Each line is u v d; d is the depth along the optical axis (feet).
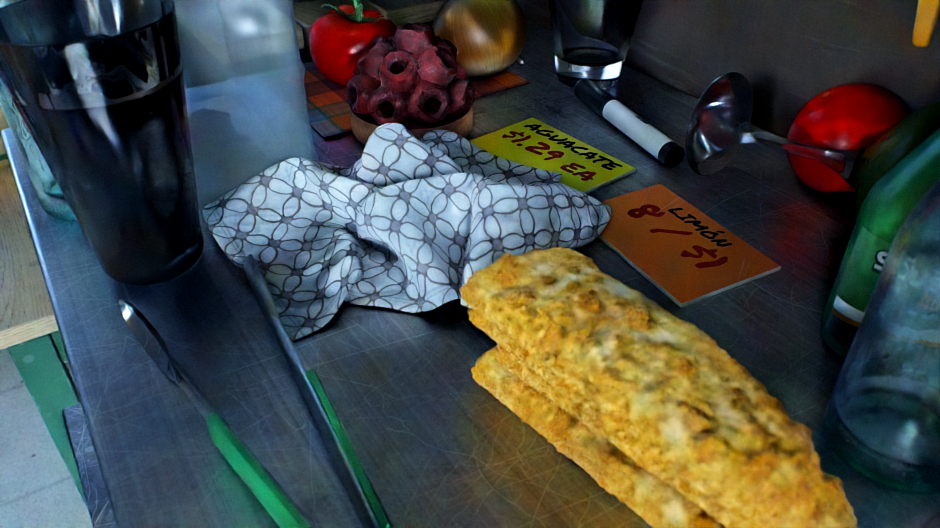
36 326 2.524
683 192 1.685
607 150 1.850
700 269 1.434
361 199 1.489
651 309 0.998
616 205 1.624
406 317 1.341
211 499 1.031
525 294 1.038
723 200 1.656
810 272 1.440
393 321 1.332
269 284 1.397
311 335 1.304
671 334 0.959
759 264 1.446
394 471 1.067
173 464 1.080
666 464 0.839
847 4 1.673
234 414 1.157
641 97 2.105
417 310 1.340
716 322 1.324
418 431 1.127
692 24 2.063
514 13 2.067
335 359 1.254
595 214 1.500
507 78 2.205
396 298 1.378
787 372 1.222
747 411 0.842
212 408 1.068
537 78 2.221
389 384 1.207
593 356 0.932
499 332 1.095
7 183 3.254
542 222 1.365
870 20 1.641
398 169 1.478
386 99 1.774
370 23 2.025
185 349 1.277
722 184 1.712
